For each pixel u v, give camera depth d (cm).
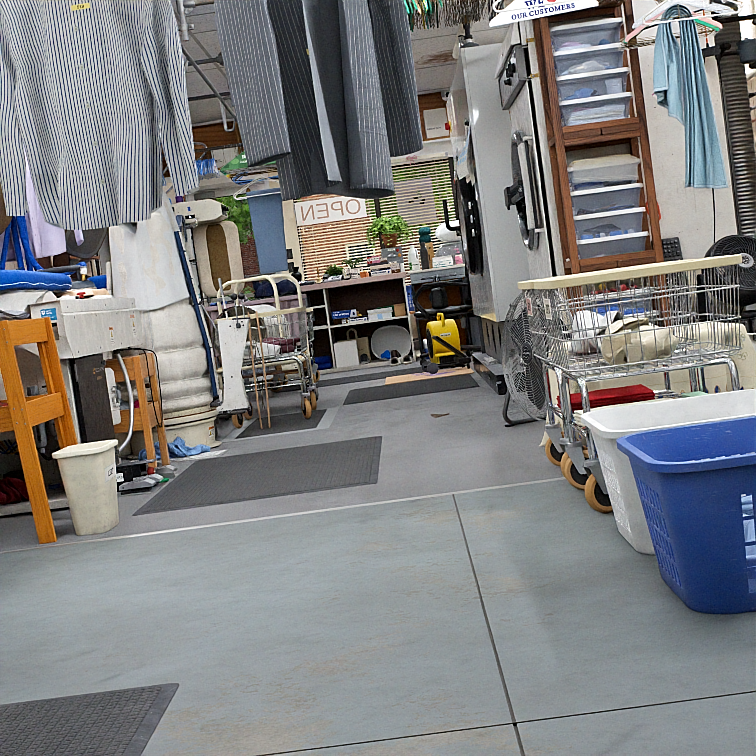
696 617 240.1
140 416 584.0
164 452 615.8
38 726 226.4
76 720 226.9
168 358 650.5
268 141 289.9
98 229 796.2
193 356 659.0
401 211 1407.4
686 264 342.1
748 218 665.6
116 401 566.8
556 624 248.6
